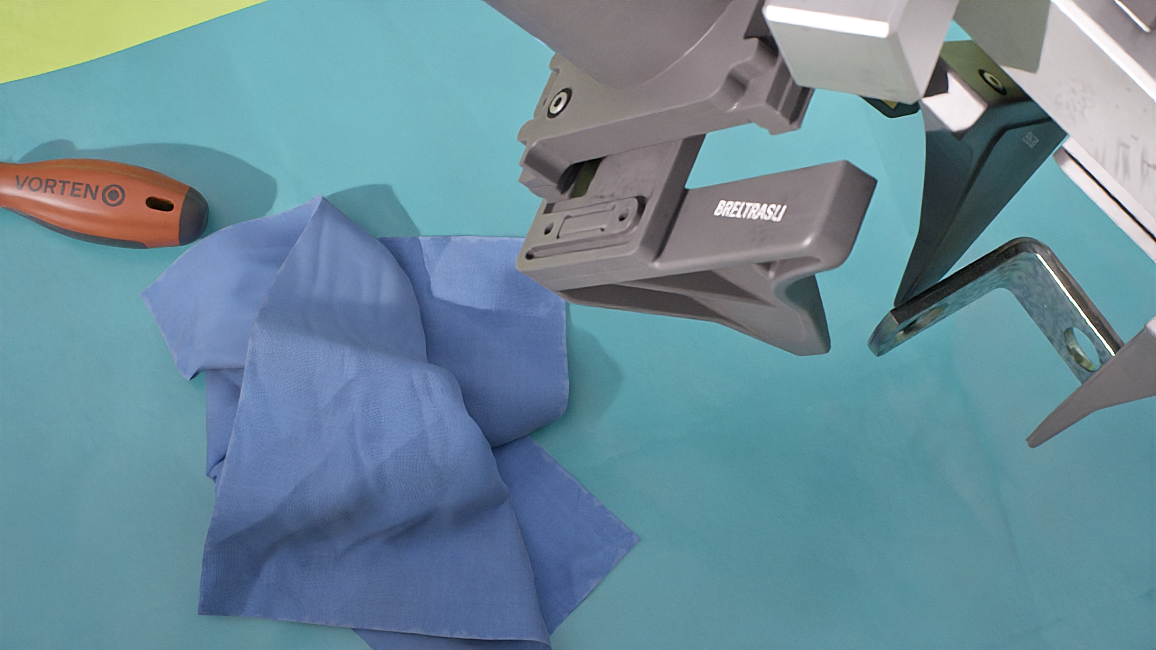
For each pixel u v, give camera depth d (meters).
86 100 0.706
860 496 0.684
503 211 0.701
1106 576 0.679
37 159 0.702
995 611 0.674
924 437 0.685
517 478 0.680
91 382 0.686
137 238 0.677
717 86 0.428
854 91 0.385
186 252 0.688
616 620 0.674
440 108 0.707
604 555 0.677
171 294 0.687
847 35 0.367
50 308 0.691
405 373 0.649
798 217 0.426
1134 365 0.494
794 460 0.685
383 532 0.665
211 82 0.708
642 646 0.673
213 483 0.681
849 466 0.685
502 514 0.673
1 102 0.705
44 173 0.676
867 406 0.687
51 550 0.675
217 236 0.686
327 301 0.673
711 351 0.692
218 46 0.711
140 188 0.674
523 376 0.677
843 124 0.704
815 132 0.706
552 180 0.485
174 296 0.686
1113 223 0.703
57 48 0.710
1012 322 0.691
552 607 0.674
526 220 0.700
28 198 0.676
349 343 0.652
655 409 0.687
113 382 0.686
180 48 0.710
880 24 0.362
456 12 0.714
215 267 0.681
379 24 0.713
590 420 0.686
